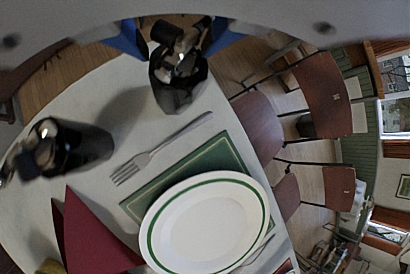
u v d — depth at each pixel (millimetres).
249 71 1127
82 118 136
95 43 635
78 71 611
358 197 1193
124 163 161
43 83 485
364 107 1121
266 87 1204
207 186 180
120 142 158
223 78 1027
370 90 949
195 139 197
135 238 162
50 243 96
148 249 146
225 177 188
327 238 2394
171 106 127
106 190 150
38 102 481
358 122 1297
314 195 1667
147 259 144
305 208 1575
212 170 202
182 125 190
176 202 165
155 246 153
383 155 1010
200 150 195
